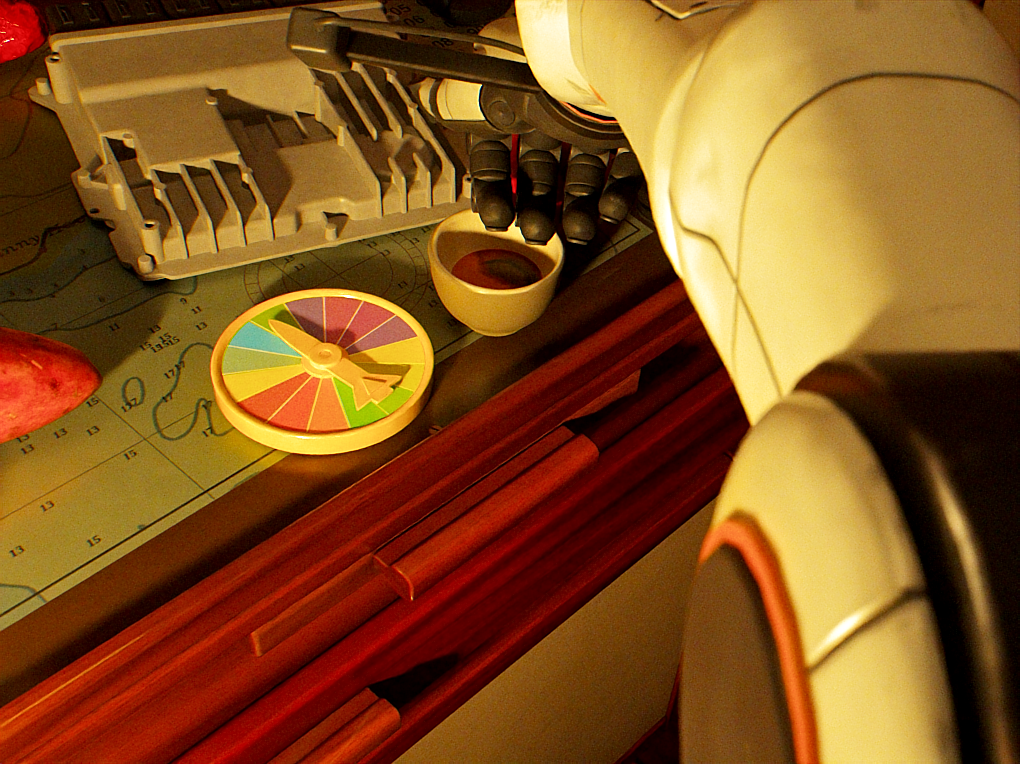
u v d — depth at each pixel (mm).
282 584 631
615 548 1001
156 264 727
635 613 1127
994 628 116
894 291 185
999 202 202
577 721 1178
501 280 763
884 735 117
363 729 754
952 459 127
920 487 127
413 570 673
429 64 530
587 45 400
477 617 850
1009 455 129
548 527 855
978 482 126
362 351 721
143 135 752
